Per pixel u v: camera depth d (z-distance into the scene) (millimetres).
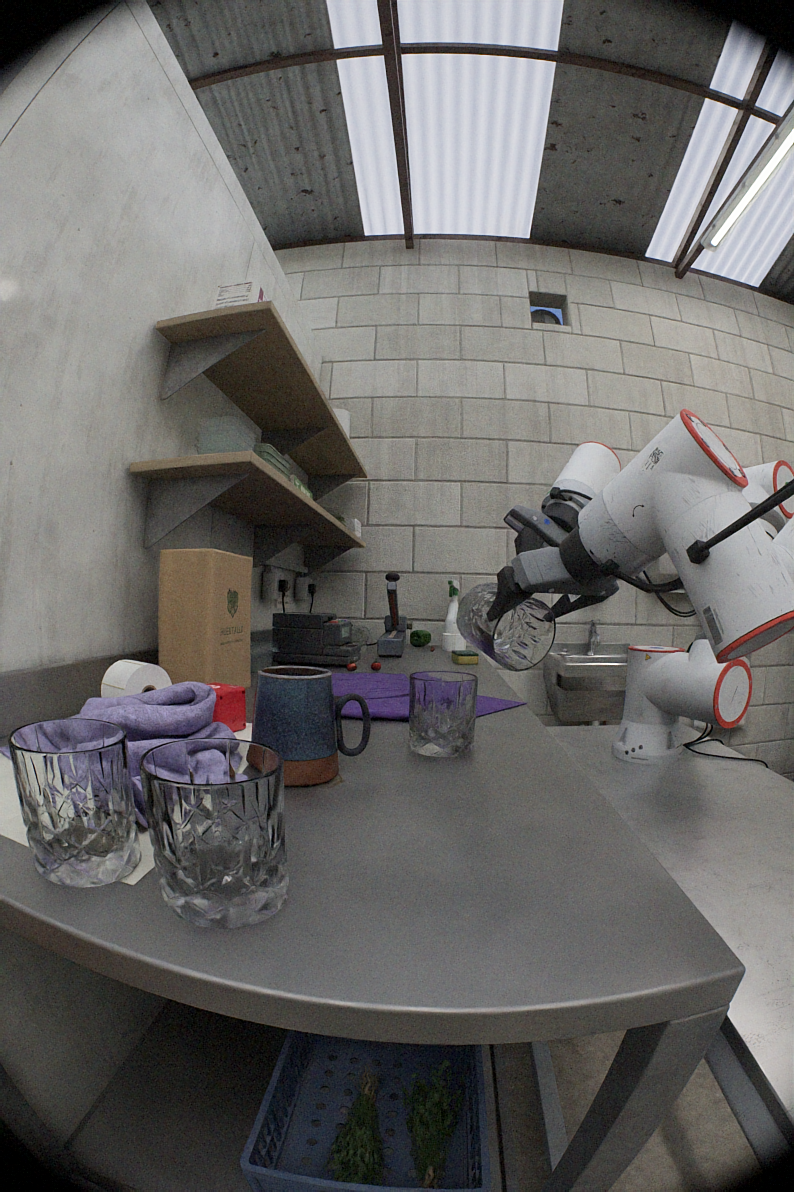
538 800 413
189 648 752
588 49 881
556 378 1991
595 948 197
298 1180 255
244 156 1512
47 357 490
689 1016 153
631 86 1009
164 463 736
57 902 193
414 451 2042
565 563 423
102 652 701
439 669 1289
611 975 173
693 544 287
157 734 411
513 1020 158
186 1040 579
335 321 2061
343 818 374
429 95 1225
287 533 1383
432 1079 514
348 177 1701
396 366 2039
